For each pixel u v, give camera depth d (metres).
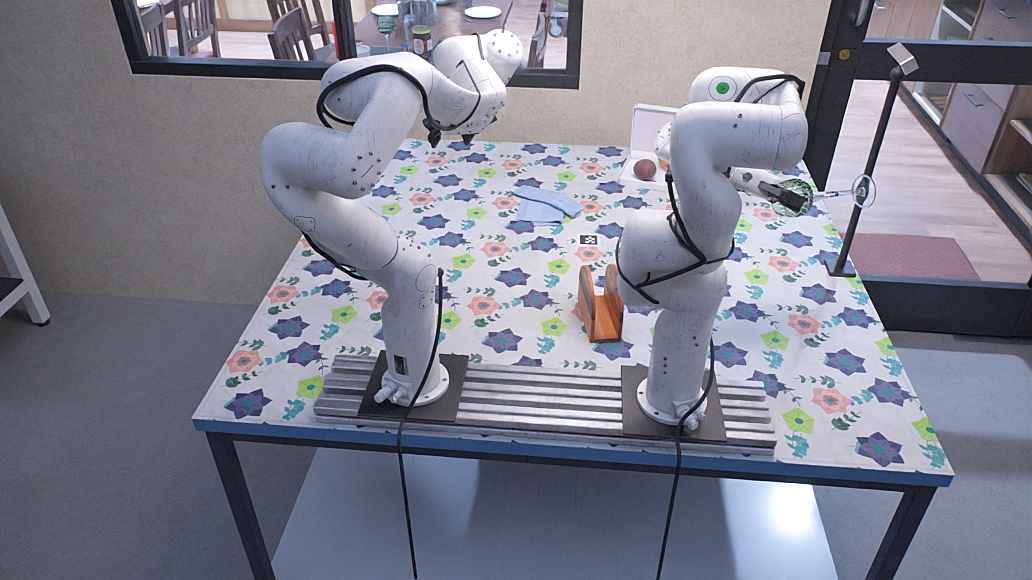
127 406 2.592
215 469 2.362
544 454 1.377
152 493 2.288
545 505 1.962
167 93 2.559
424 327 1.306
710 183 0.991
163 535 2.166
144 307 3.050
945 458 1.328
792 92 1.016
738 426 1.340
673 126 0.995
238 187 2.743
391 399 1.357
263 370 1.531
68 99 2.617
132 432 2.493
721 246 1.078
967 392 2.611
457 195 2.120
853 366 1.525
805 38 2.214
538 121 2.460
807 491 1.991
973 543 2.120
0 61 2.564
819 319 1.650
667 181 1.037
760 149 0.972
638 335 1.611
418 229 1.972
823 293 1.728
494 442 1.373
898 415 1.413
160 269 3.008
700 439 1.310
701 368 1.296
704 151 0.980
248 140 2.626
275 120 2.570
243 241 2.880
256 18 5.929
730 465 1.342
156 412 2.567
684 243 1.086
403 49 3.150
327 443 1.438
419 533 1.896
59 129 2.690
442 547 1.862
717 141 0.976
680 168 0.989
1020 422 2.494
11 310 3.042
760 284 1.759
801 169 2.230
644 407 1.358
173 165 2.721
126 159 2.730
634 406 1.374
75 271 3.067
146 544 2.142
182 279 3.024
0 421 2.539
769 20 2.197
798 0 2.157
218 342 2.867
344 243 1.099
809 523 1.910
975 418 2.510
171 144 2.672
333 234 1.075
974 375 2.680
